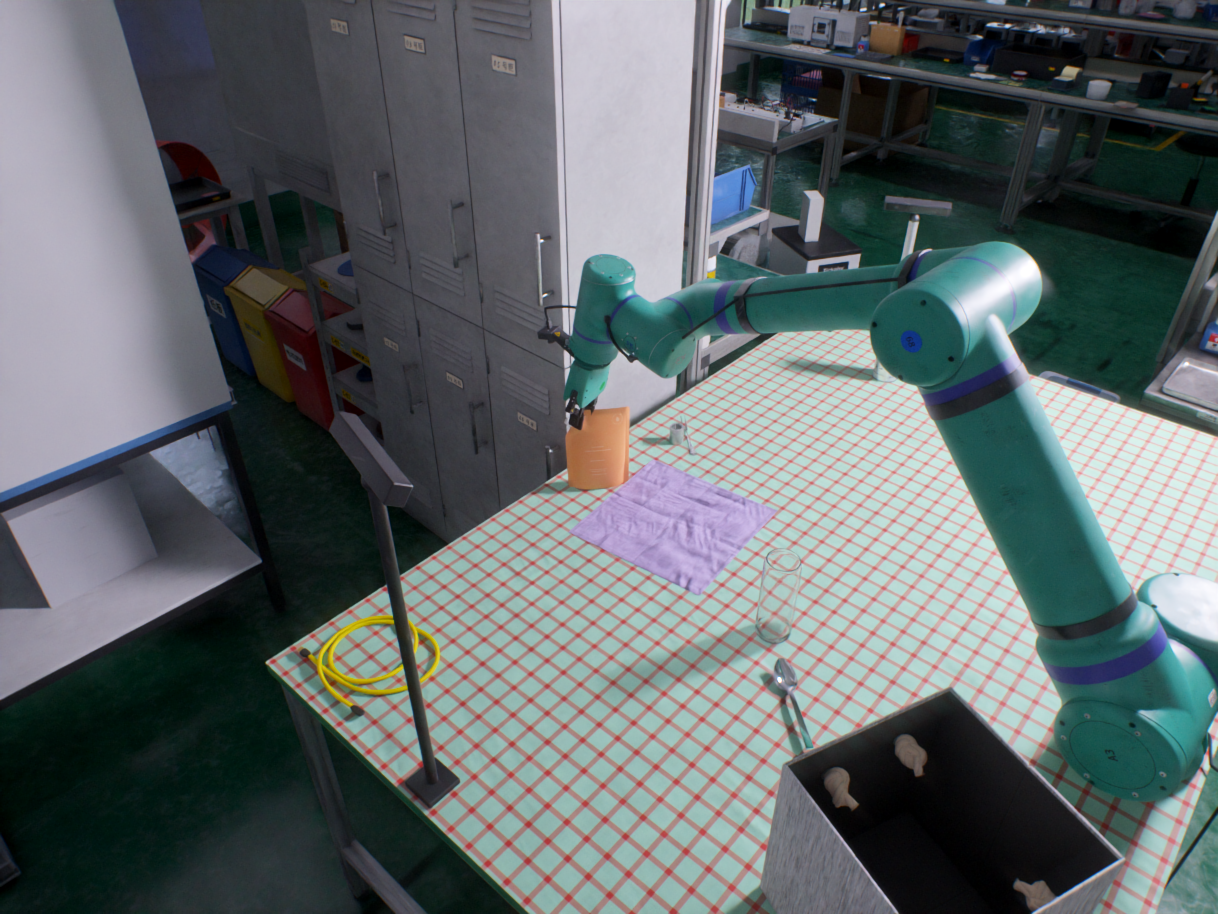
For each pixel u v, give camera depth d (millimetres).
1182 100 4510
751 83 6755
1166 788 1132
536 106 1755
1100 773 1189
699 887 1216
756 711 1459
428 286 2325
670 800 1324
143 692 2456
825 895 1042
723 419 2179
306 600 2750
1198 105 4604
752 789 1340
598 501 1912
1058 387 2310
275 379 3659
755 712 1457
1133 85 4961
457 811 1308
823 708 1464
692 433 2128
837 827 1223
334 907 1969
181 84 4726
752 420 2176
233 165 5103
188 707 2415
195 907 1968
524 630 1604
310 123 3372
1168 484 1969
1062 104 4777
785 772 1054
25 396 1909
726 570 1736
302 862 2054
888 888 1211
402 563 2890
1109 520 1865
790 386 2310
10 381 1875
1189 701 1152
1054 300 4523
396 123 2112
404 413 2739
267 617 2691
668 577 1717
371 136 2210
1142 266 4880
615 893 1209
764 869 1187
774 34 6156
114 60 1773
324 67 2225
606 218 1954
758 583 1706
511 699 1477
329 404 3439
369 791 2206
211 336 2161
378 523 1030
